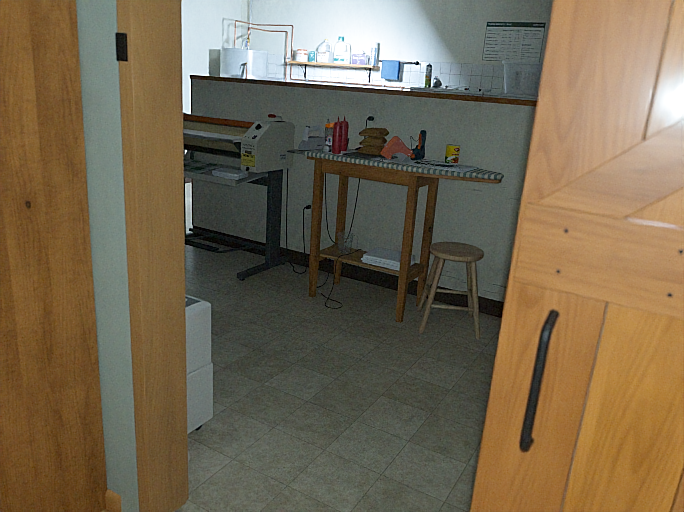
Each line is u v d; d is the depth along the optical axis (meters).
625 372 0.798
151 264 1.395
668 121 0.706
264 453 1.966
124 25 1.214
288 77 6.700
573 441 0.859
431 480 1.891
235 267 3.850
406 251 3.016
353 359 2.685
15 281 1.279
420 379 2.545
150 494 1.564
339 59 6.153
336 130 3.092
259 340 2.809
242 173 3.608
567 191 0.773
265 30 6.575
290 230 3.969
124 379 1.498
